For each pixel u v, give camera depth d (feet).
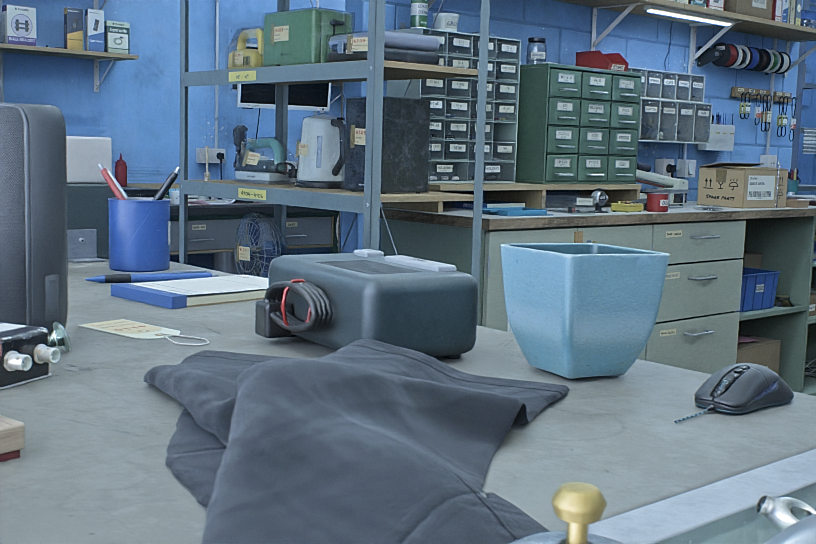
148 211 4.052
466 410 1.845
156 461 1.689
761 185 13.257
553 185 11.453
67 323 2.909
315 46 9.732
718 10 13.286
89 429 1.862
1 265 2.505
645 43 13.710
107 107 16.444
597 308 2.293
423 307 2.451
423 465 1.463
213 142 17.755
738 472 1.729
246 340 2.738
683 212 11.862
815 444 1.906
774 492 1.625
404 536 1.291
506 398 1.883
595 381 2.373
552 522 1.465
